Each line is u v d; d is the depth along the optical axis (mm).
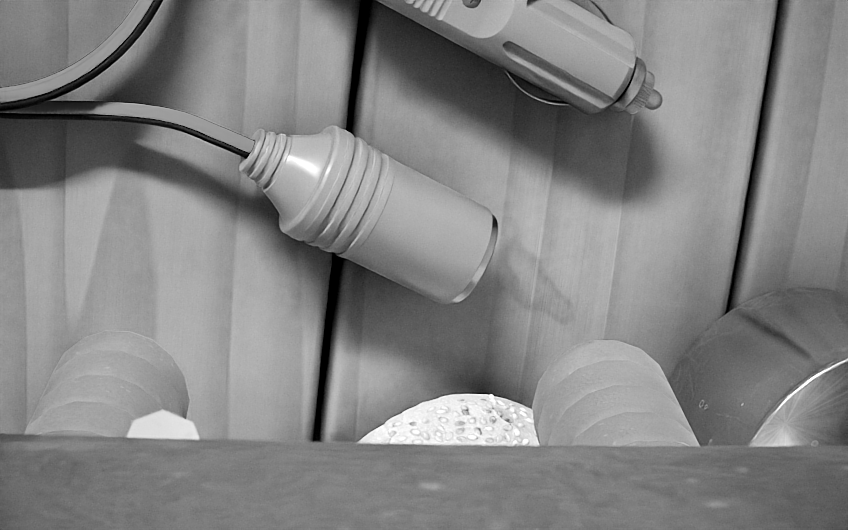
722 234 397
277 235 370
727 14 380
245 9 352
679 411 152
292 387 382
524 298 390
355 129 370
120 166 356
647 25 376
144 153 357
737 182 394
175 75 353
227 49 354
